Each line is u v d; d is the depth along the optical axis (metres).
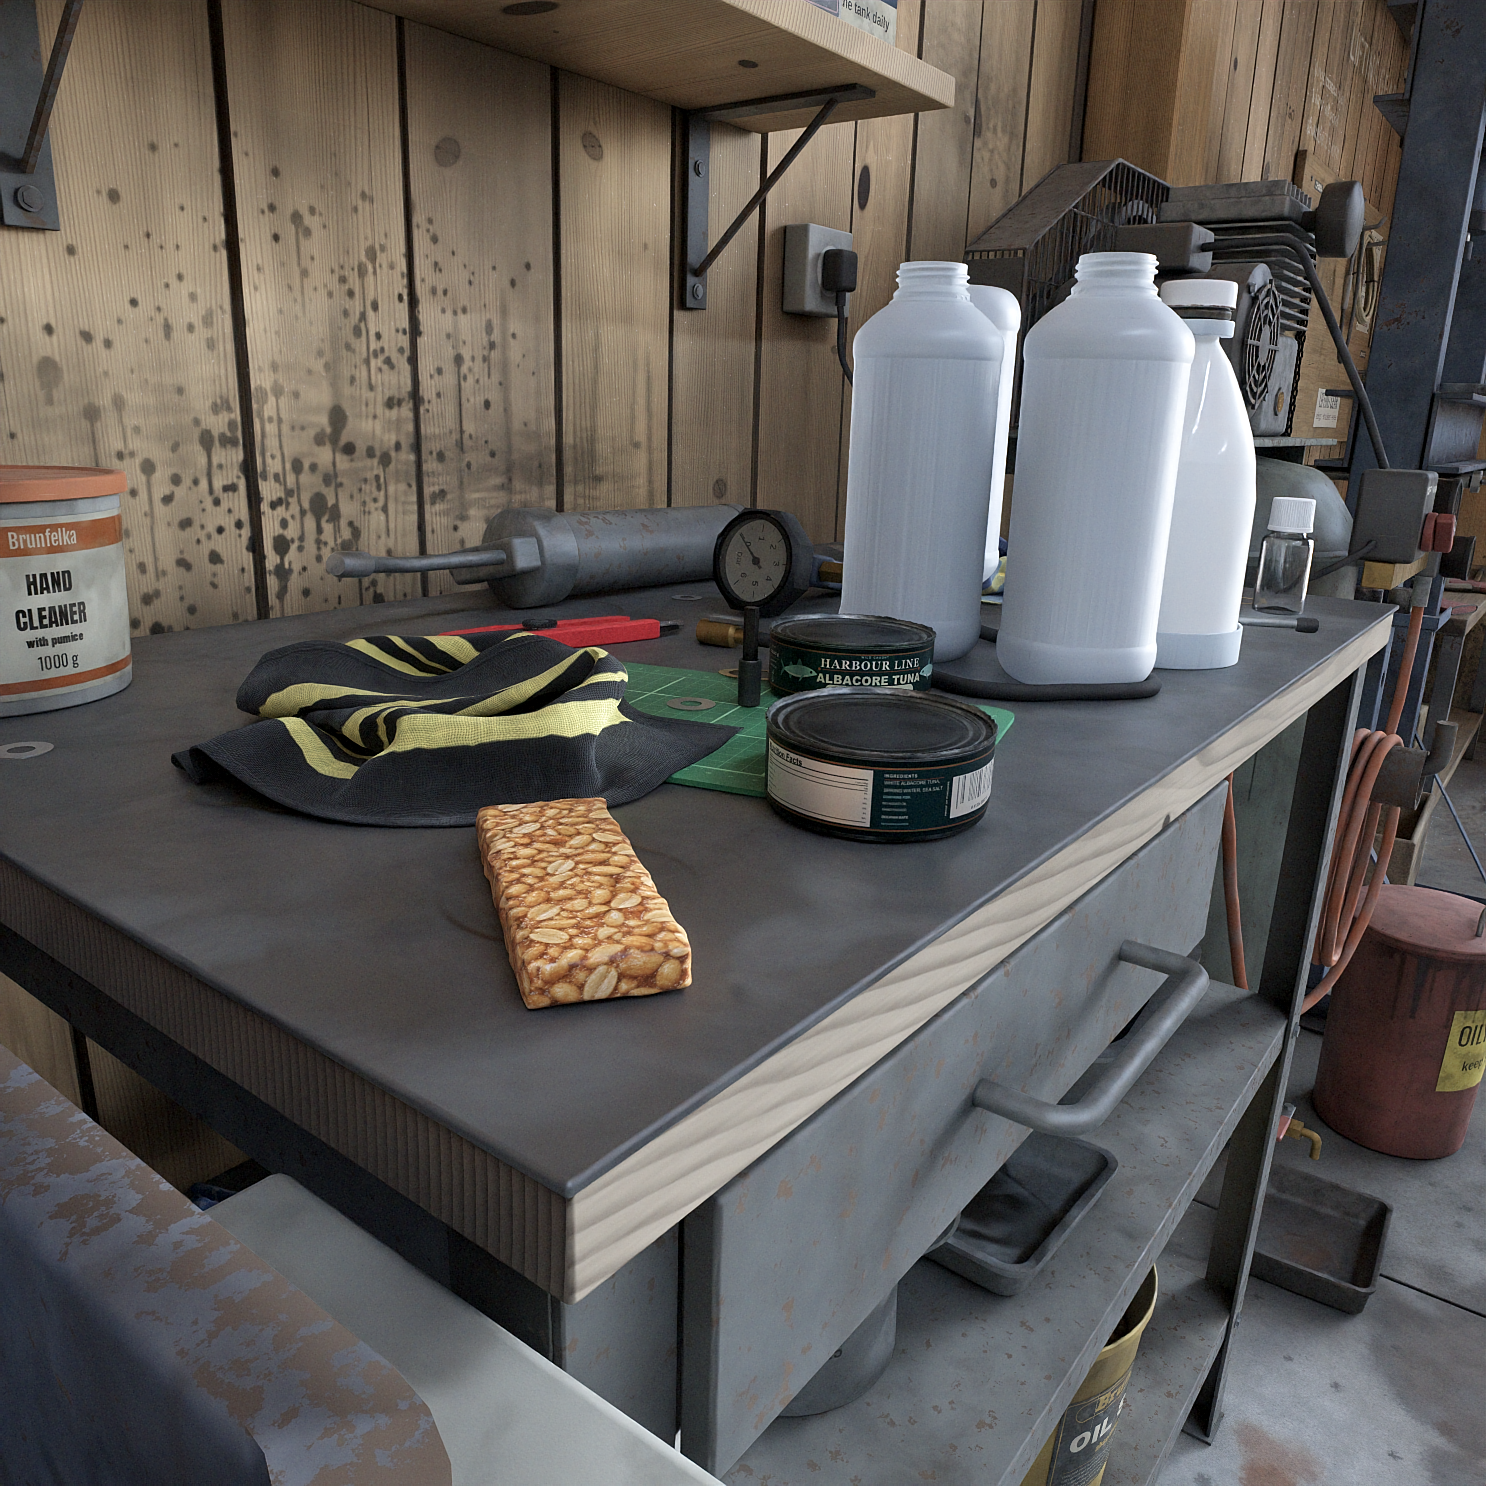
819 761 0.395
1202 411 0.661
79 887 0.344
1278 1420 1.221
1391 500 1.097
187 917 0.327
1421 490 1.080
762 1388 0.310
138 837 0.384
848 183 1.233
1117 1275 0.731
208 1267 0.196
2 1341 0.227
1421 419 1.767
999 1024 0.399
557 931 0.293
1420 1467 1.165
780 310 1.183
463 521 0.917
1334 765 1.016
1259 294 1.106
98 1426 0.199
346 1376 0.175
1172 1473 1.156
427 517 0.888
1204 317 0.662
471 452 0.909
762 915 0.340
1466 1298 1.399
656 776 0.448
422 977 0.298
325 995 0.287
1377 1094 1.662
